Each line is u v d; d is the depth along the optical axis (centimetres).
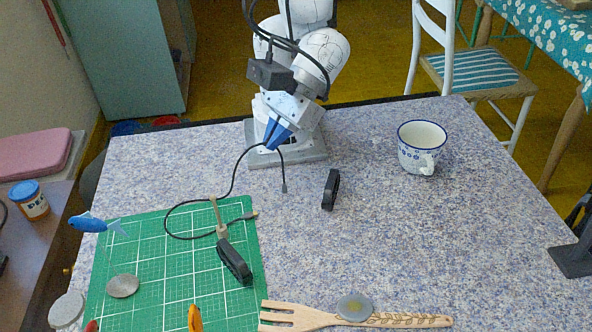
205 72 295.7
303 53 65.9
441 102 111.9
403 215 83.8
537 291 70.4
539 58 289.5
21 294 86.1
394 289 71.8
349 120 107.8
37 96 181.3
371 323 66.4
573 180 203.1
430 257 76.2
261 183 92.3
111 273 76.4
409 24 338.0
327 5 68.6
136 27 218.5
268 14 365.0
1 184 124.8
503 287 71.2
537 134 229.8
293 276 74.6
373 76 281.8
